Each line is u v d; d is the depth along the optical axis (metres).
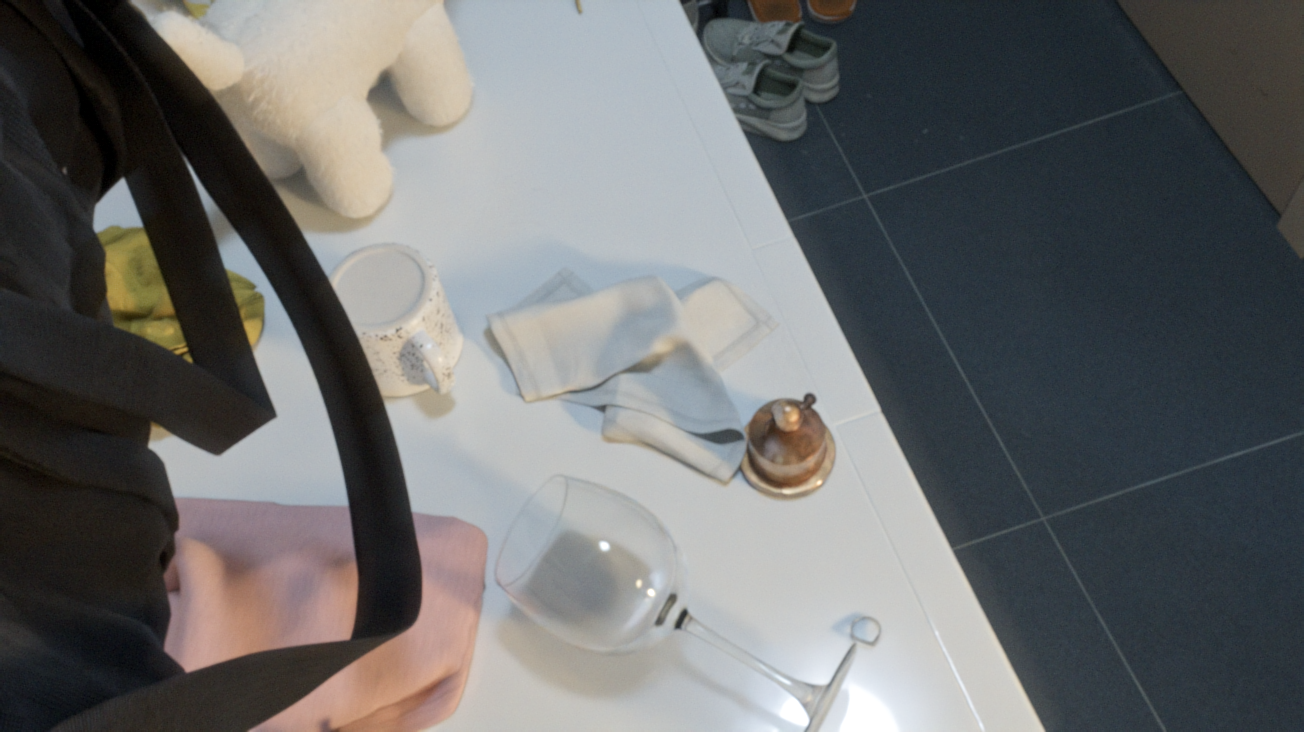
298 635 0.856
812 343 0.993
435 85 1.085
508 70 1.163
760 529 0.918
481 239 1.069
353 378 0.751
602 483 0.946
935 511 1.867
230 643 0.850
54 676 0.432
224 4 0.976
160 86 0.661
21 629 0.446
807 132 2.245
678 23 1.176
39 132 0.619
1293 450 1.875
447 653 0.858
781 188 2.187
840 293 2.070
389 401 0.996
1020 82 2.261
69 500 0.499
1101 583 1.795
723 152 1.096
